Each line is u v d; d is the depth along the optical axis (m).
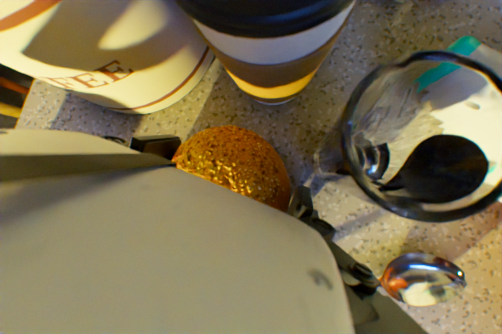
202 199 0.056
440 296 0.129
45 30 0.077
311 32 0.065
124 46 0.099
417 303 0.130
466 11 0.145
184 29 0.118
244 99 0.158
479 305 0.133
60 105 0.175
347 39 0.152
